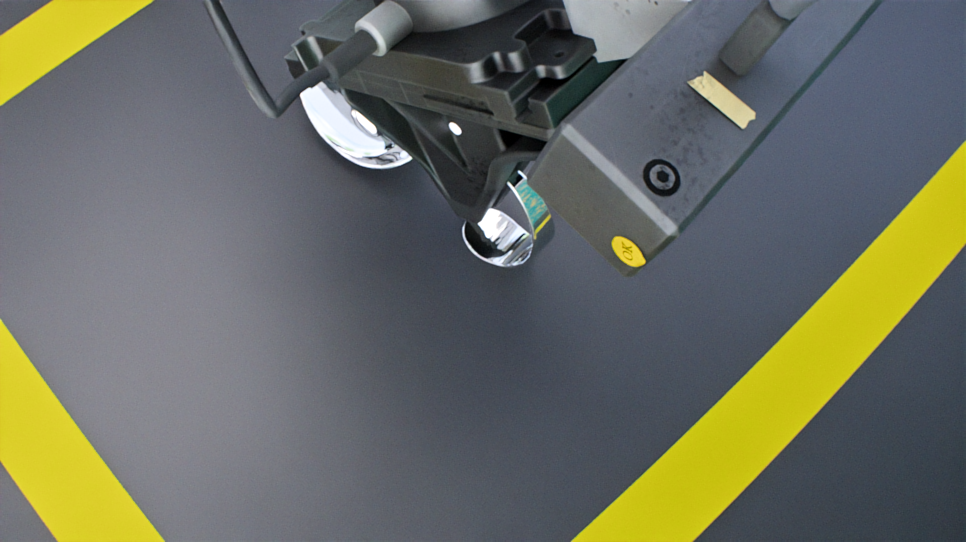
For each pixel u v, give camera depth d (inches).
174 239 14.65
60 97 15.42
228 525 13.22
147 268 14.47
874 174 15.66
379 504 13.43
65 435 13.52
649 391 14.17
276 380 13.97
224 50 15.85
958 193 15.63
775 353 14.45
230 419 13.74
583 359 14.29
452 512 13.43
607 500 13.58
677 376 14.27
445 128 12.52
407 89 11.17
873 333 14.64
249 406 13.82
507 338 14.35
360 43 9.98
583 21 9.26
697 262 14.92
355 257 14.69
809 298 14.81
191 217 14.79
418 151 13.50
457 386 14.07
